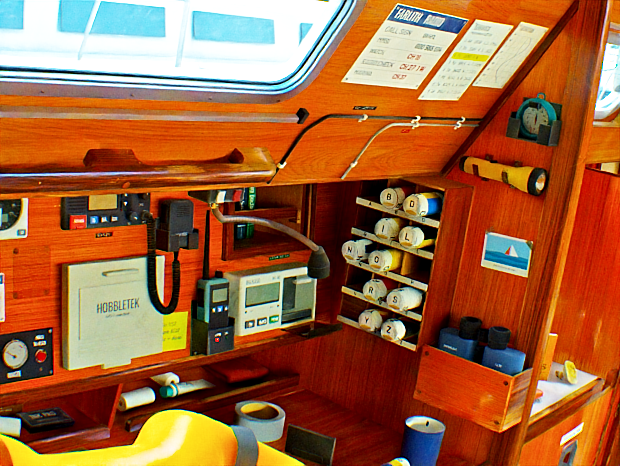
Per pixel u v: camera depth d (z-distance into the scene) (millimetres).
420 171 1756
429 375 1713
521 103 1714
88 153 1092
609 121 2277
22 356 1351
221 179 1225
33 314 1373
